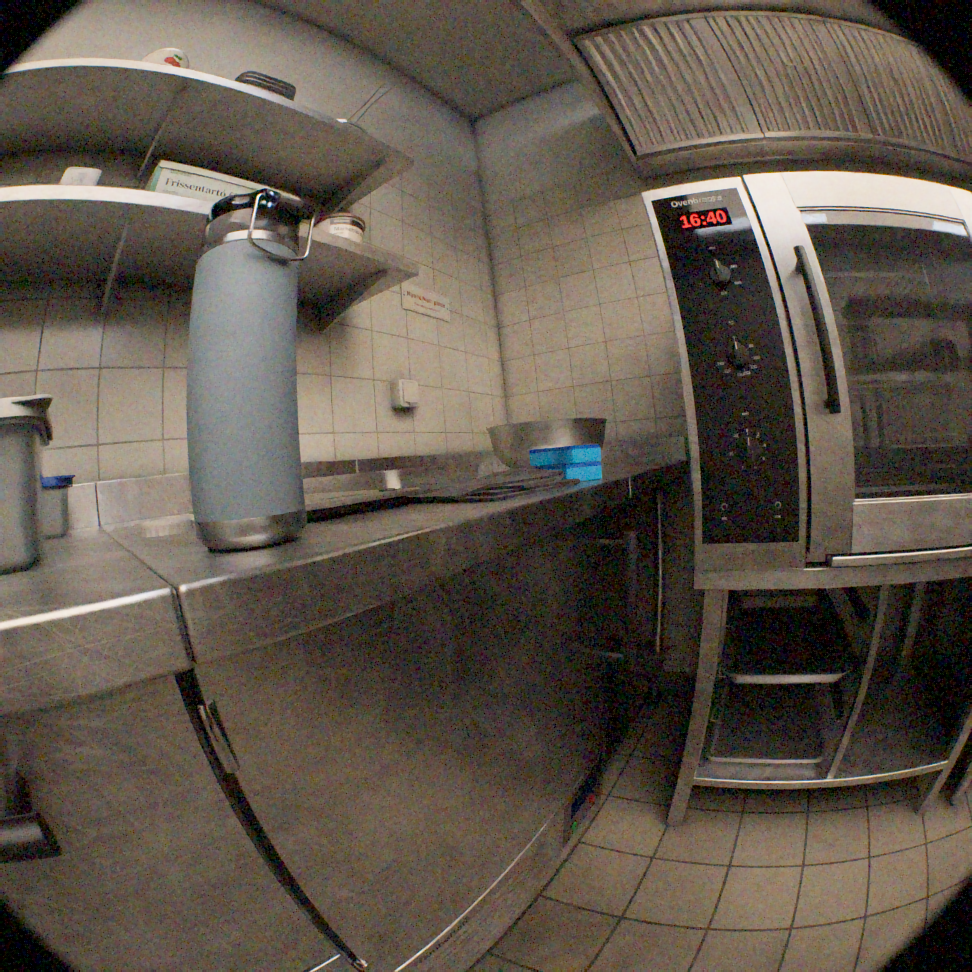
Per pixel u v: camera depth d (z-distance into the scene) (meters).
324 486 0.691
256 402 0.225
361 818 0.253
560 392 1.578
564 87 1.305
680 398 1.318
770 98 0.650
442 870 0.319
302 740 0.227
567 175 1.411
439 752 0.334
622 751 1.117
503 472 0.648
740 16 0.406
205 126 0.503
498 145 1.566
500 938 0.474
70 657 0.098
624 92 0.909
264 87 0.529
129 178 0.489
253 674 0.207
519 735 0.449
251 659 0.208
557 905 0.556
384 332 1.185
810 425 0.533
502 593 0.425
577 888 0.600
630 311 1.376
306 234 0.640
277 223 0.224
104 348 0.547
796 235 0.479
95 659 0.108
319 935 0.182
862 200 0.365
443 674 0.346
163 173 0.400
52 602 0.104
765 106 0.694
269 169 0.749
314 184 0.871
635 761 1.050
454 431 1.443
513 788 0.437
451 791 0.343
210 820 0.158
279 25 0.631
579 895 0.576
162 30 0.301
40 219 0.248
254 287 0.218
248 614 0.174
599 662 0.671
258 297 0.220
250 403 0.222
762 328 0.562
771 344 0.558
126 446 0.607
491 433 0.966
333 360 1.037
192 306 0.217
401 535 0.262
